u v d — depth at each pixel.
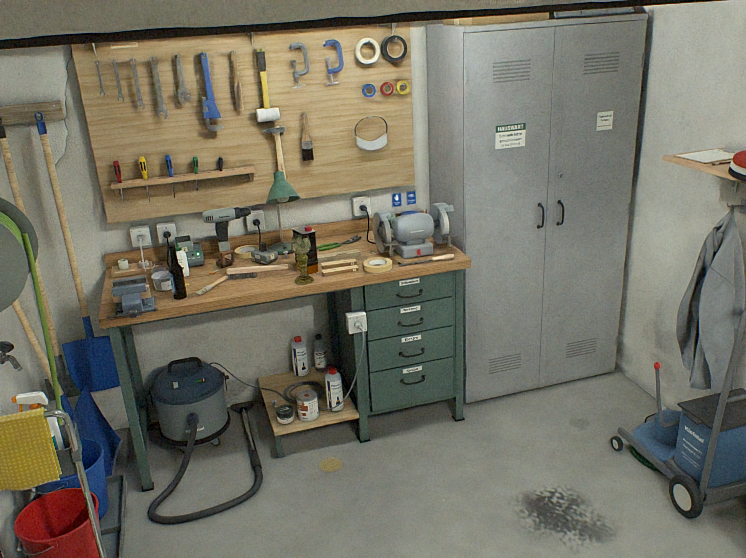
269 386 3.571
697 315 3.041
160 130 3.080
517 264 3.378
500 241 3.304
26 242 2.147
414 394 3.314
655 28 3.144
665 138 3.196
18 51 2.851
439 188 3.455
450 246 3.153
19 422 2.012
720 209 2.939
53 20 0.864
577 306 3.577
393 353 3.197
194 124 3.113
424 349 3.234
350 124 3.322
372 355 3.168
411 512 2.869
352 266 3.050
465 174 3.127
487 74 2.989
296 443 3.364
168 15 0.901
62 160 3.045
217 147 3.178
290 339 3.678
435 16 1.052
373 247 3.321
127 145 3.062
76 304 3.287
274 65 3.124
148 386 3.540
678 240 3.215
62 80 2.935
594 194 3.365
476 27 2.899
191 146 3.143
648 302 3.501
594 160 3.297
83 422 3.150
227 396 3.687
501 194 3.216
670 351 3.399
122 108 3.003
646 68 3.239
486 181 3.169
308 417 3.244
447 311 3.202
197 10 0.906
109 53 2.913
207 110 3.055
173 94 3.043
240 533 2.809
